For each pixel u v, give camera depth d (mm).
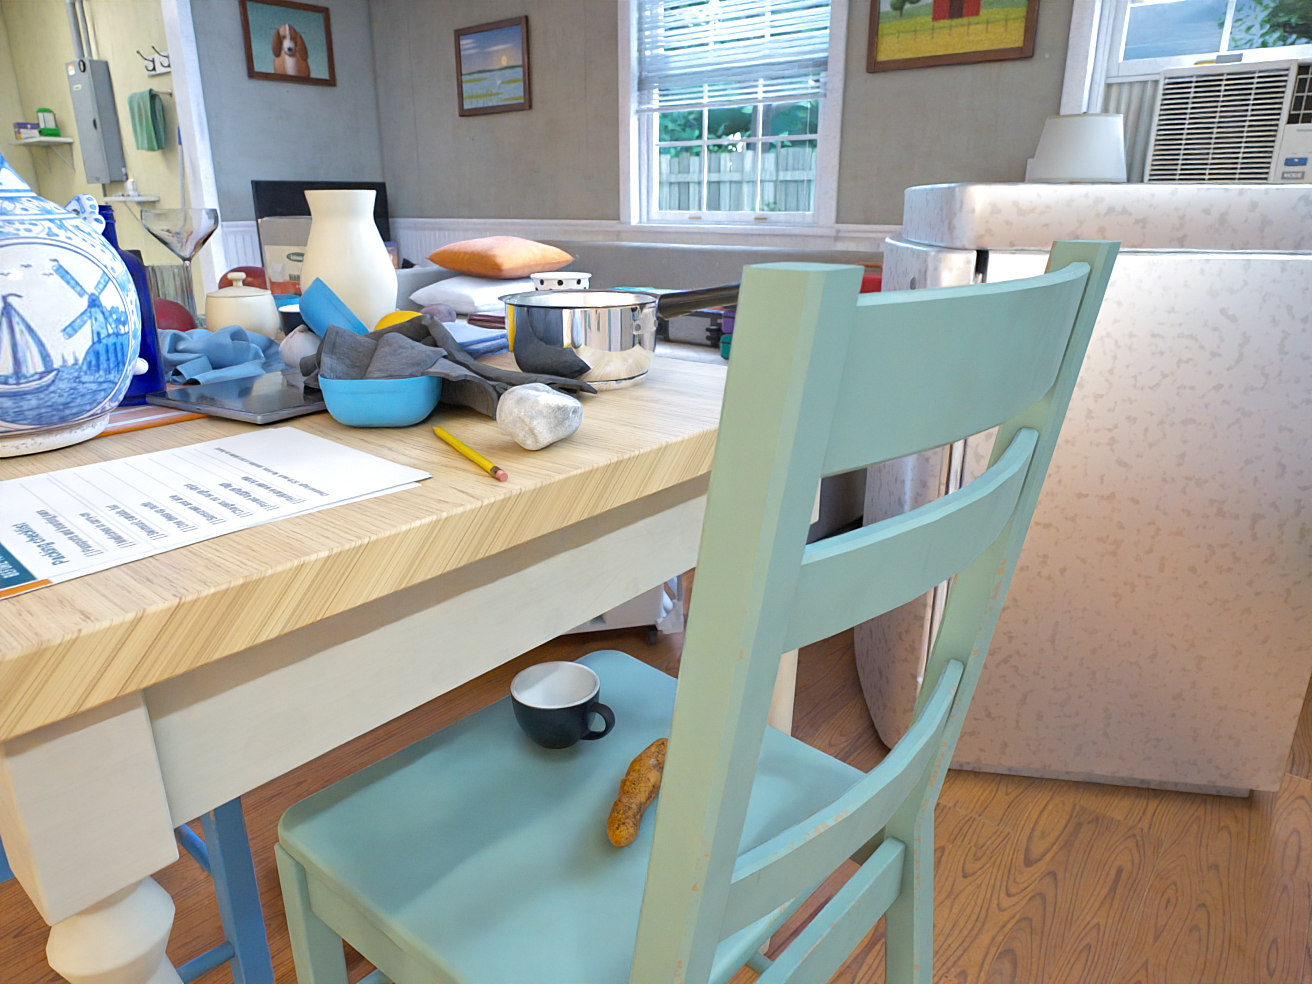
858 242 3054
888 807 542
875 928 1190
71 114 5351
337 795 757
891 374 349
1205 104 2215
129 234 5210
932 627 1440
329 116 4418
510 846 697
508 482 600
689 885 406
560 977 576
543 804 746
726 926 460
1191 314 1206
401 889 652
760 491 324
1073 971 1118
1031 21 2522
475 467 635
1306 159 2106
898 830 730
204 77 3929
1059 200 1206
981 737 1465
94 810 428
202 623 434
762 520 326
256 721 512
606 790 764
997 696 1437
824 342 304
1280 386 1213
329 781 1502
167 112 4524
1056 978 1108
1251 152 2195
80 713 414
